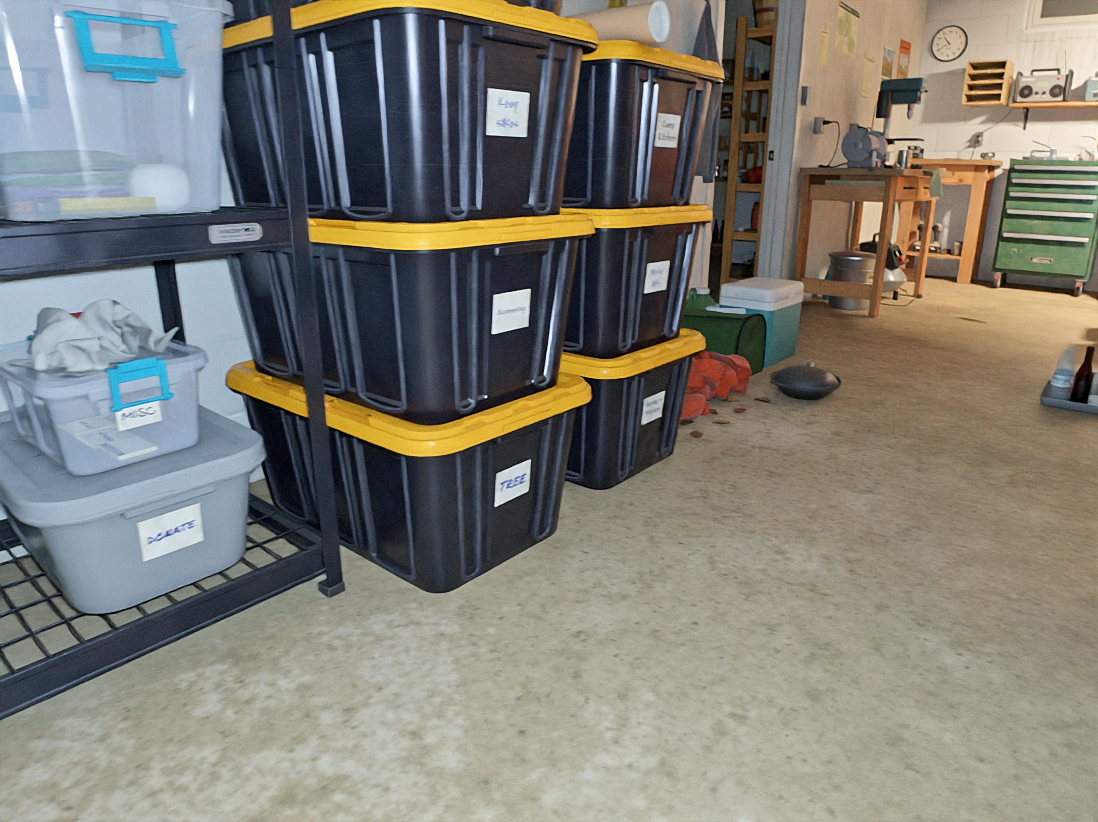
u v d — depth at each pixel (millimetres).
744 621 1344
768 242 4364
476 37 1155
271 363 1631
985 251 5765
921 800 943
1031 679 1172
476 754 1032
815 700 1136
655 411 1971
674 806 943
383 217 1227
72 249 958
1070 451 2165
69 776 974
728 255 4645
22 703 1019
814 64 4166
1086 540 1626
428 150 1156
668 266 1868
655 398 1949
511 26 1172
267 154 1414
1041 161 4999
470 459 1369
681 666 1220
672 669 1213
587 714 1111
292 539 1516
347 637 1295
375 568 1525
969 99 5508
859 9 4536
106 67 912
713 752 1034
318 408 1309
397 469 1361
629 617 1358
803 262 4445
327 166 1300
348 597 1419
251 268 1552
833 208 4850
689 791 967
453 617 1357
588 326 1763
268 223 1168
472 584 1467
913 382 2898
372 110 1173
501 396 1433
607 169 1639
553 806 944
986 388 2819
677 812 934
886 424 2406
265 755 1023
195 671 1198
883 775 987
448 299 1243
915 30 5492
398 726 1084
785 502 1833
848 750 1033
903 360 3244
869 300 4437
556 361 1540
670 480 1967
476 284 1279
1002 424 2406
